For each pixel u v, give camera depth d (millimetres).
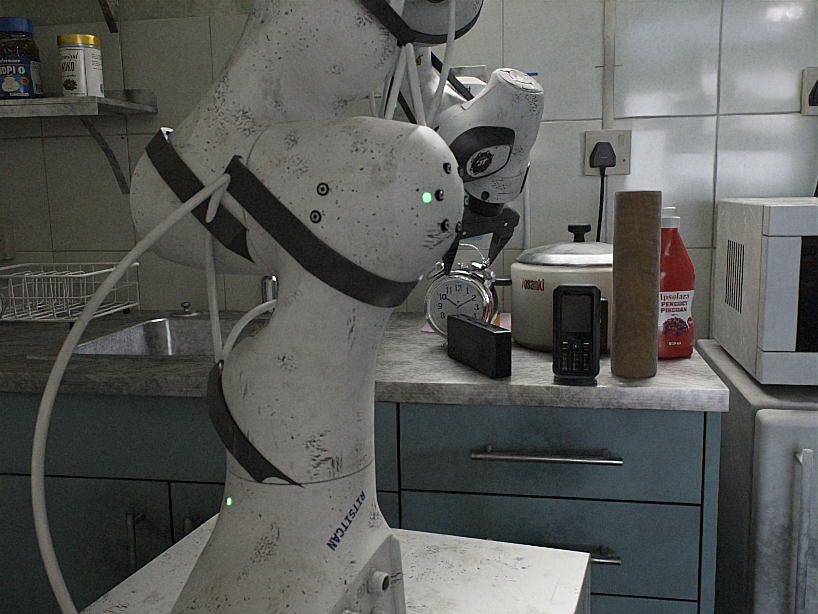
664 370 1139
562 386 1065
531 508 1140
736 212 1311
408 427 1154
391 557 599
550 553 751
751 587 1117
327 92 594
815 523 1067
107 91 1743
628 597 1136
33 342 1444
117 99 1742
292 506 553
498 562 735
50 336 1500
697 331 1604
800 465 1059
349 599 549
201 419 1209
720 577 1320
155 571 731
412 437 1155
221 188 529
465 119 1034
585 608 720
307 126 533
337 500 561
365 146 501
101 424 1240
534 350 1290
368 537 580
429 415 1146
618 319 1100
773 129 1523
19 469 1278
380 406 1156
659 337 1203
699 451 1087
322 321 528
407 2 844
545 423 1118
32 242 1831
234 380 557
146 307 1806
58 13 1742
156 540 1254
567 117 1585
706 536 1102
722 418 1310
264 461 551
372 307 537
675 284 1194
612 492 1116
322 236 507
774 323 1137
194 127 559
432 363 1211
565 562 733
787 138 1521
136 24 1710
